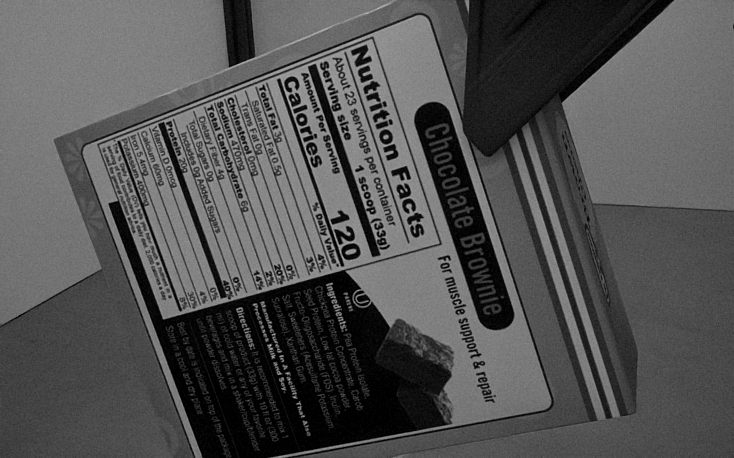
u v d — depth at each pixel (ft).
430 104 0.860
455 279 0.892
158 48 3.316
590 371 0.864
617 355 0.853
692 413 1.929
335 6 3.697
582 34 0.784
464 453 1.815
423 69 0.855
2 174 2.564
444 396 0.926
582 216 0.883
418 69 0.857
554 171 0.833
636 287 2.666
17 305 2.662
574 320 0.858
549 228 0.847
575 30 0.785
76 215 2.908
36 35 2.664
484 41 0.816
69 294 2.834
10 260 2.620
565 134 0.944
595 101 3.438
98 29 2.955
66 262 2.874
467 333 0.900
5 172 2.575
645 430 1.869
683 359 2.184
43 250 2.760
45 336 2.510
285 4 3.776
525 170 0.842
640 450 1.795
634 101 3.385
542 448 1.820
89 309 2.698
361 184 0.904
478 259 0.879
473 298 0.890
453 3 0.831
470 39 0.816
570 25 0.786
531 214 0.850
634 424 1.895
